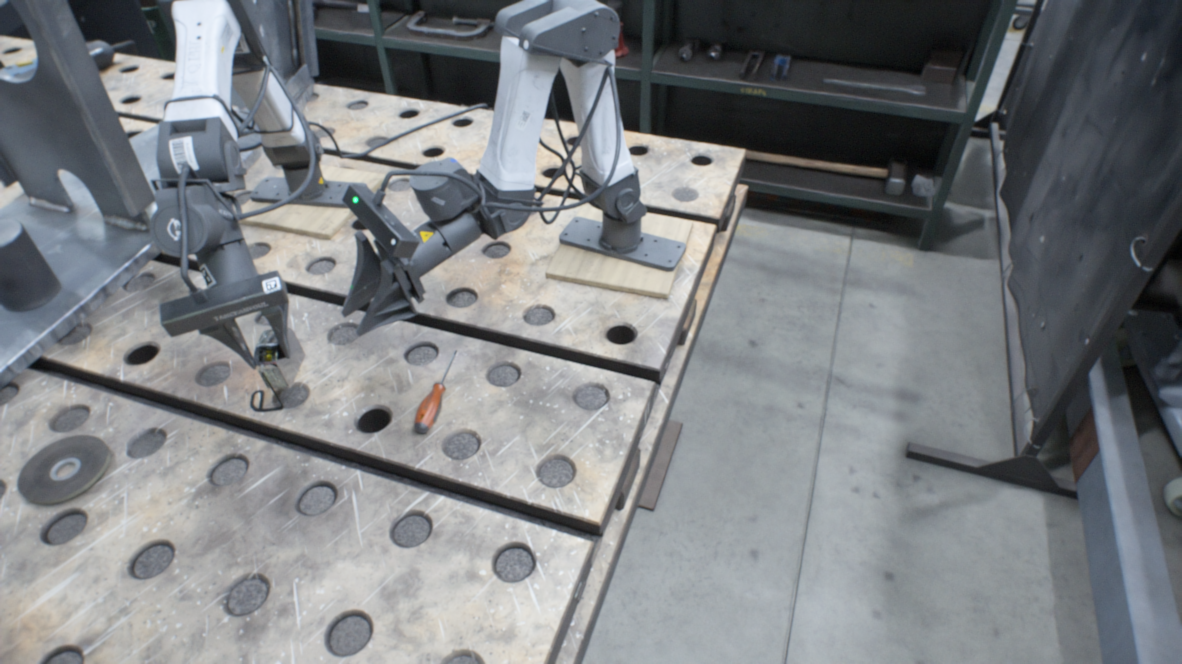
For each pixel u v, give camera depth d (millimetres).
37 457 916
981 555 1676
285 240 1258
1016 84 2814
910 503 1779
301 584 797
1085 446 1660
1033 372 1870
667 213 1310
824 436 1933
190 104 845
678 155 1434
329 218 1282
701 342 2199
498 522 847
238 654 743
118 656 744
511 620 762
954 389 2042
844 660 1512
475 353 1049
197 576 806
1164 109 1467
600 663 1519
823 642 1540
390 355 1050
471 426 952
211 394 1003
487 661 732
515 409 971
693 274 1167
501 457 915
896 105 2215
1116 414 1651
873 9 2311
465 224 979
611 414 961
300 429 954
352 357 1048
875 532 1724
